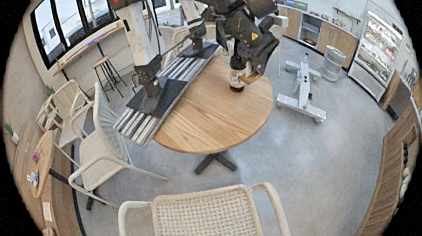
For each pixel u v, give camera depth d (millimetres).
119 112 1590
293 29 2694
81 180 897
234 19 239
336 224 466
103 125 522
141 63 365
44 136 435
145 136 389
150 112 438
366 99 1341
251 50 308
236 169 1032
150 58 376
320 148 1023
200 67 657
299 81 1368
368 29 980
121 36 1796
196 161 1108
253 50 304
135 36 305
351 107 1287
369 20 822
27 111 487
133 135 414
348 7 1196
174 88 513
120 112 1588
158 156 1154
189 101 525
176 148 394
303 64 1686
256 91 534
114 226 642
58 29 838
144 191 922
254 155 1097
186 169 1063
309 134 1150
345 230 362
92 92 1975
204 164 1040
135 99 494
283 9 2556
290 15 2507
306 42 2582
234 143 392
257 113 458
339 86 1610
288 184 875
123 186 936
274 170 980
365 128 1005
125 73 2267
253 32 269
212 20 498
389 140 573
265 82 569
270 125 1284
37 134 613
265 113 455
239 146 1171
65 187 633
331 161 902
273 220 699
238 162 1072
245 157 1095
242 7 219
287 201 780
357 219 359
